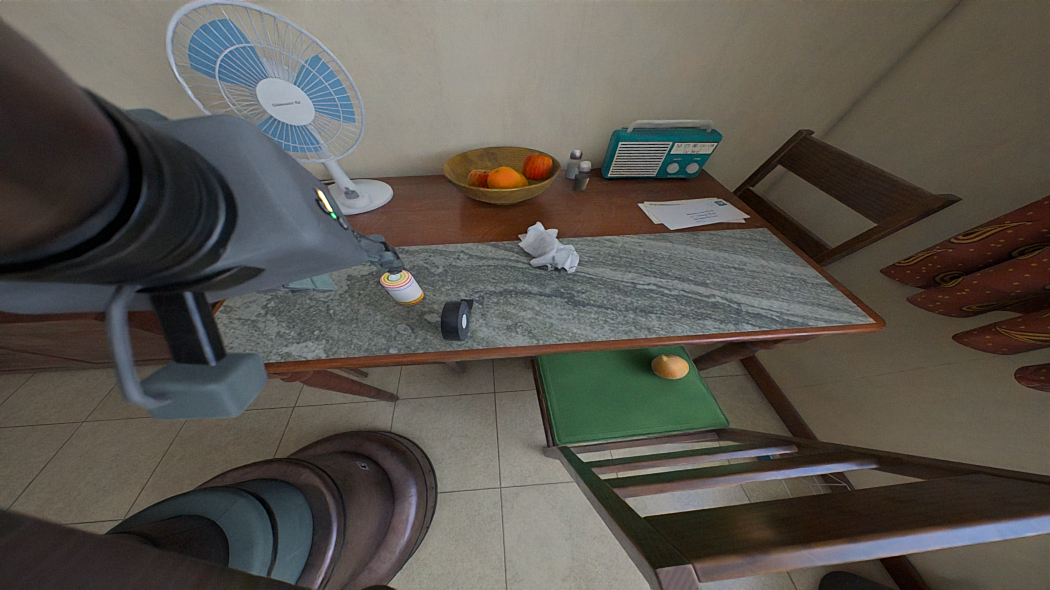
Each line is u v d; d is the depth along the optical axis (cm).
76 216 5.2
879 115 69.4
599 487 33.4
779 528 21.3
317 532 49.8
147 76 58.0
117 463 95.5
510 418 103.8
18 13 48.8
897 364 71.0
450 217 67.8
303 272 12.3
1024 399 53.8
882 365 73.9
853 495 25.5
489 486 90.1
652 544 20.7
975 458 60.4
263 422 103.8
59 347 89.0
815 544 19.1
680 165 73.8
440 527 83.5
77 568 6.0
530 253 58.2
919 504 22.8
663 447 96.9
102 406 108.3
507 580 76.1
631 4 53.2
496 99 66.7
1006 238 44.8
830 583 73.1
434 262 56.9
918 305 53.2
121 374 7.5
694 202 70.6
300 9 50.7
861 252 75.7
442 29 54.6
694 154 70.8
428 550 80.2
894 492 25.3
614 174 76.6
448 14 52.7
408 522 70.4
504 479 91.3
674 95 68.7
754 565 18.4
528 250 57.8
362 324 47.0
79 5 48.4
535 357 74.9
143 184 6.4
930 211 48.4
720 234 62.0
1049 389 41.8
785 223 70.5
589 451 61.0
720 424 61.9
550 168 65.3
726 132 78.6
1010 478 25.9
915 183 64.7
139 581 6.6
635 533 22.4
